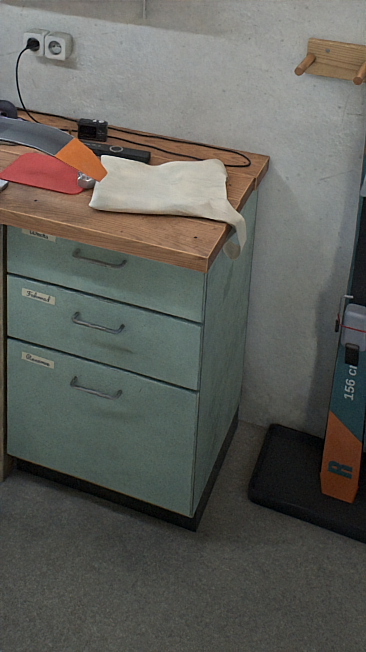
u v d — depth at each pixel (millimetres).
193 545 2454
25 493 2584
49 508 2541
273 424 2795
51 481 2623
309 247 2589
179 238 2126
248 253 2588
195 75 2544
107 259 2241
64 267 2297
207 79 2535
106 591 2329
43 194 2296
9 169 2404
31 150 2521
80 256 2230
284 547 2463
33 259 2325
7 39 2730
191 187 2327
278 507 2553
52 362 2409
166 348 2262
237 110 2533
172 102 2598
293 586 2366
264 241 2635
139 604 2302
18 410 2505
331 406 2558
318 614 2305
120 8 2562
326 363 2690
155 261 2192
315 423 2769
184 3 2487
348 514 2562
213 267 2214
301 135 2488
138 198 2216
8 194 2290
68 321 2347
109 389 2368
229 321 2490
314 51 2374
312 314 2655
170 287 2200
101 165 2196
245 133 2546
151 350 2280
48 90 2736
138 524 2504
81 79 2682
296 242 2599
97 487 2567
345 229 2531
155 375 2300
